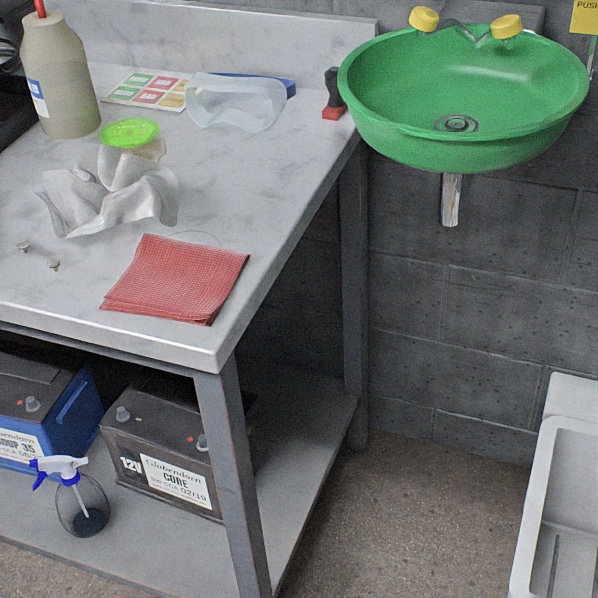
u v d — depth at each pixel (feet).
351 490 5.703
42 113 3.946
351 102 3.063
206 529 4.839
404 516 5.520
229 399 3.154
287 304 5.562
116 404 4.834
